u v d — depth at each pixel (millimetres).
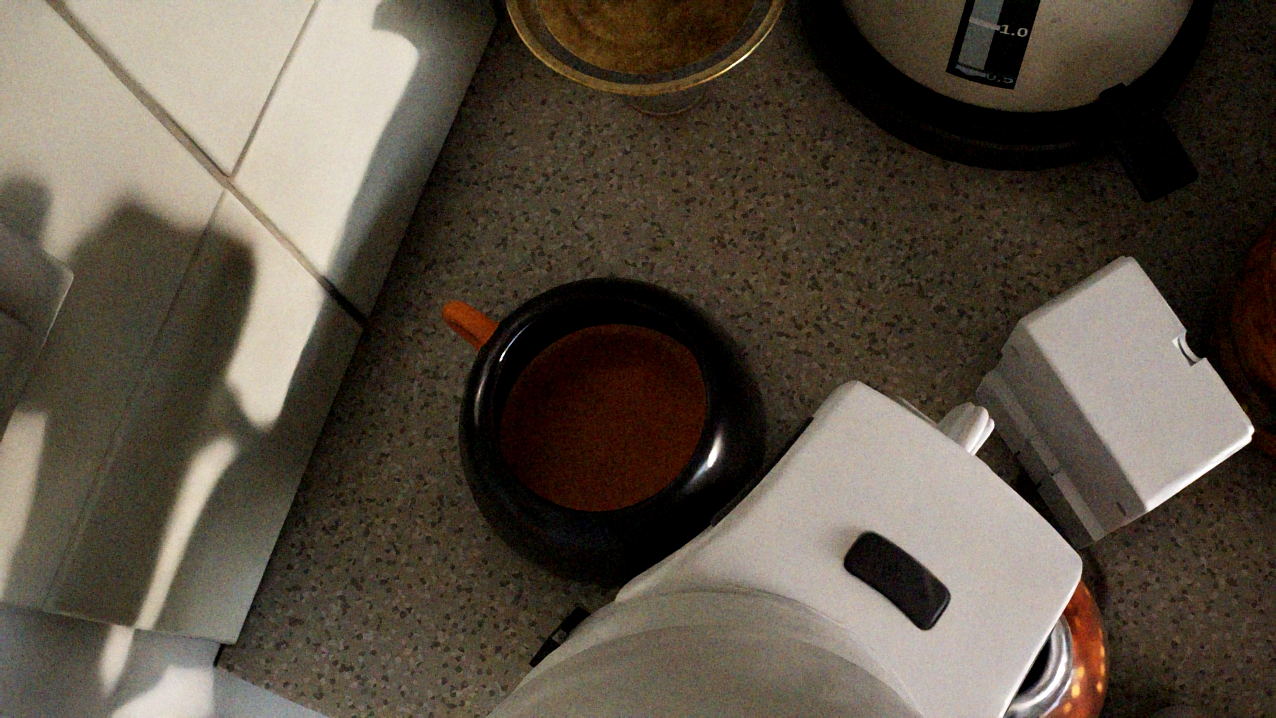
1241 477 492
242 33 379
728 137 554
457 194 559
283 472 507
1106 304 414
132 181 349
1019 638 249
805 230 539
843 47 540
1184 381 404
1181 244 521
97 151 329
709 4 443
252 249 428
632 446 510
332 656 509
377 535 521
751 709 136
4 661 367
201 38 358
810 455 256
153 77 342
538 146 562
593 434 512
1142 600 484
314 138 446
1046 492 488
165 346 393
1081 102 506
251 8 379
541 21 449
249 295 436
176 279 387
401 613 511
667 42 441
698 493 455
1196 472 396
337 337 518
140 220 358
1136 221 526
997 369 483
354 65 457
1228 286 471
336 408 538
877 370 520
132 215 354
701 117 558
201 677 506
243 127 397
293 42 410
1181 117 537
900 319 525
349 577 517
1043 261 525
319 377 513
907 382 517
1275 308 420
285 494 515
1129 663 478
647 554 464
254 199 420
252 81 393
